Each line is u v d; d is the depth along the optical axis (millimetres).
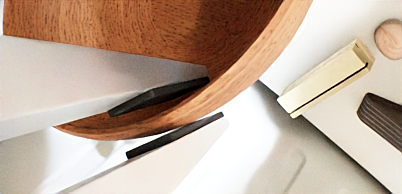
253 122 405
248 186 359
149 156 76
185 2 149
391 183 396
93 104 73
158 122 89
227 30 137
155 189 74
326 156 416
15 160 290
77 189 57
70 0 153
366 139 386
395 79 333
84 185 58
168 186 78
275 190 370
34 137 308
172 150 84
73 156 313
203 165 358
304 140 417
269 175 374
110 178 64
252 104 419
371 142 384
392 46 306
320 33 353
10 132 62
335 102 384
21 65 56
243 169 368
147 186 72
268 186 369
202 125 102
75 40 148
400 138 339
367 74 348
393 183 394
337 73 336
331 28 344
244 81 88
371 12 314
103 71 73
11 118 51
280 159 391
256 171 372
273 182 375
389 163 384
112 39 152
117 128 95
